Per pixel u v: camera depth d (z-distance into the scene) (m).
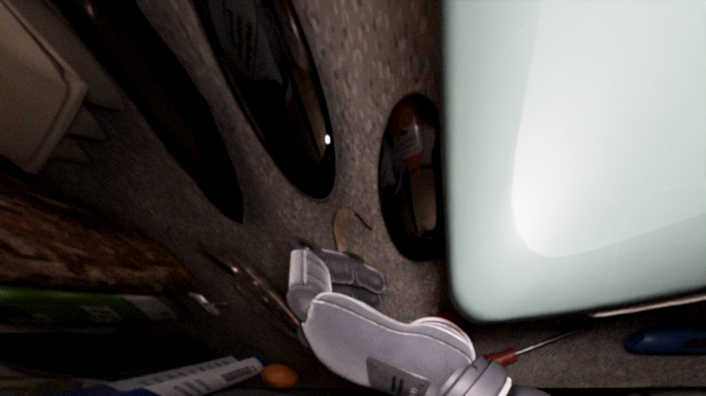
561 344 0.206
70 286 0.229
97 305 0.271
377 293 0.133
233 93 0.146
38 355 0.337
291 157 0.151
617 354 0.201
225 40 0.133
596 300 0.053
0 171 0.215
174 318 0.319
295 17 0.125
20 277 0.214
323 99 0.136
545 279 0.050
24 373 0.405
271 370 0.336
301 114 0.137
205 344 0.386
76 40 0.170
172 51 0.157
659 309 0.170
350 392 1.112
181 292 0.279
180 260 0.263
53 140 0.188
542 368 0.232
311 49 0.130
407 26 0.123
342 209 0.161
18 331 0.404
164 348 0.354
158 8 0.150
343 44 0.131
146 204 0.228
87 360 0.301
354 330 0.076
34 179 0.248
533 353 0.221
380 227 0.174
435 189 0.138
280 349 0.339
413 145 0.129
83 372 0.362
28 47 0.153
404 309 0.222
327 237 0.192
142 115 0.183
